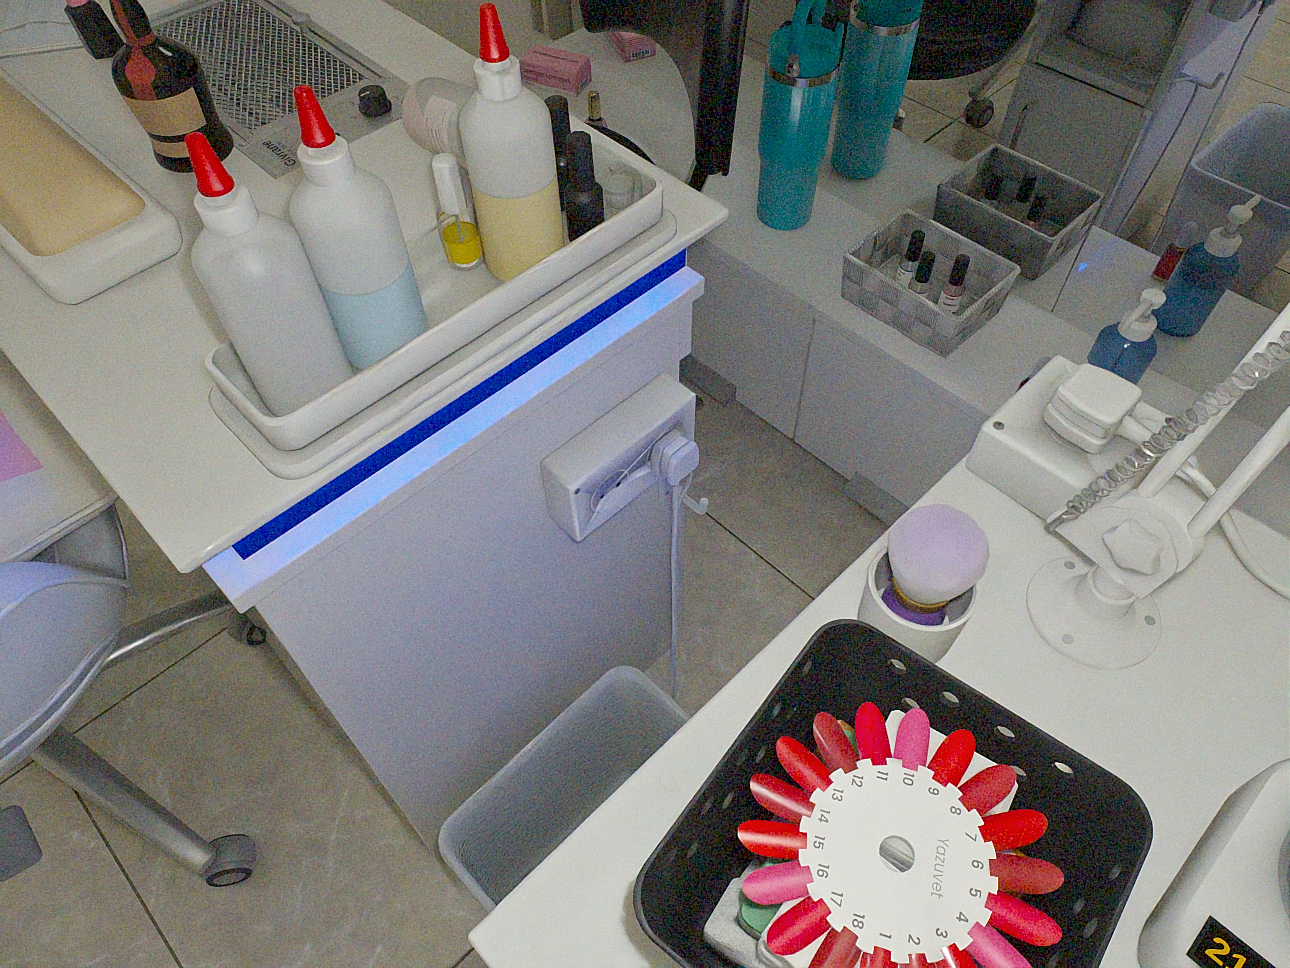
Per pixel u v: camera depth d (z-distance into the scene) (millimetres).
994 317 1156
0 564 752
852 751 357
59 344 635
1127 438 504
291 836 1199
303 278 501
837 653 403
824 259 1227
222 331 641
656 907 349
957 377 1096
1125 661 479
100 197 648
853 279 1145
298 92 462
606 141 771
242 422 575
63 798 1234
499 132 546
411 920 1137
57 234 635
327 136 481
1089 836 369
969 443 1113
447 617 809
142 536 1482
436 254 652
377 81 827
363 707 796
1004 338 1133
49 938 1134
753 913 350
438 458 657
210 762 1259
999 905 322
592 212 636
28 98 755
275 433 541
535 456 760
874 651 394
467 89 678
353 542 657
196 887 1165
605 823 437
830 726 361
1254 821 391
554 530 854
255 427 561
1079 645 484
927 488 1220
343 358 560
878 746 356
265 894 1158
